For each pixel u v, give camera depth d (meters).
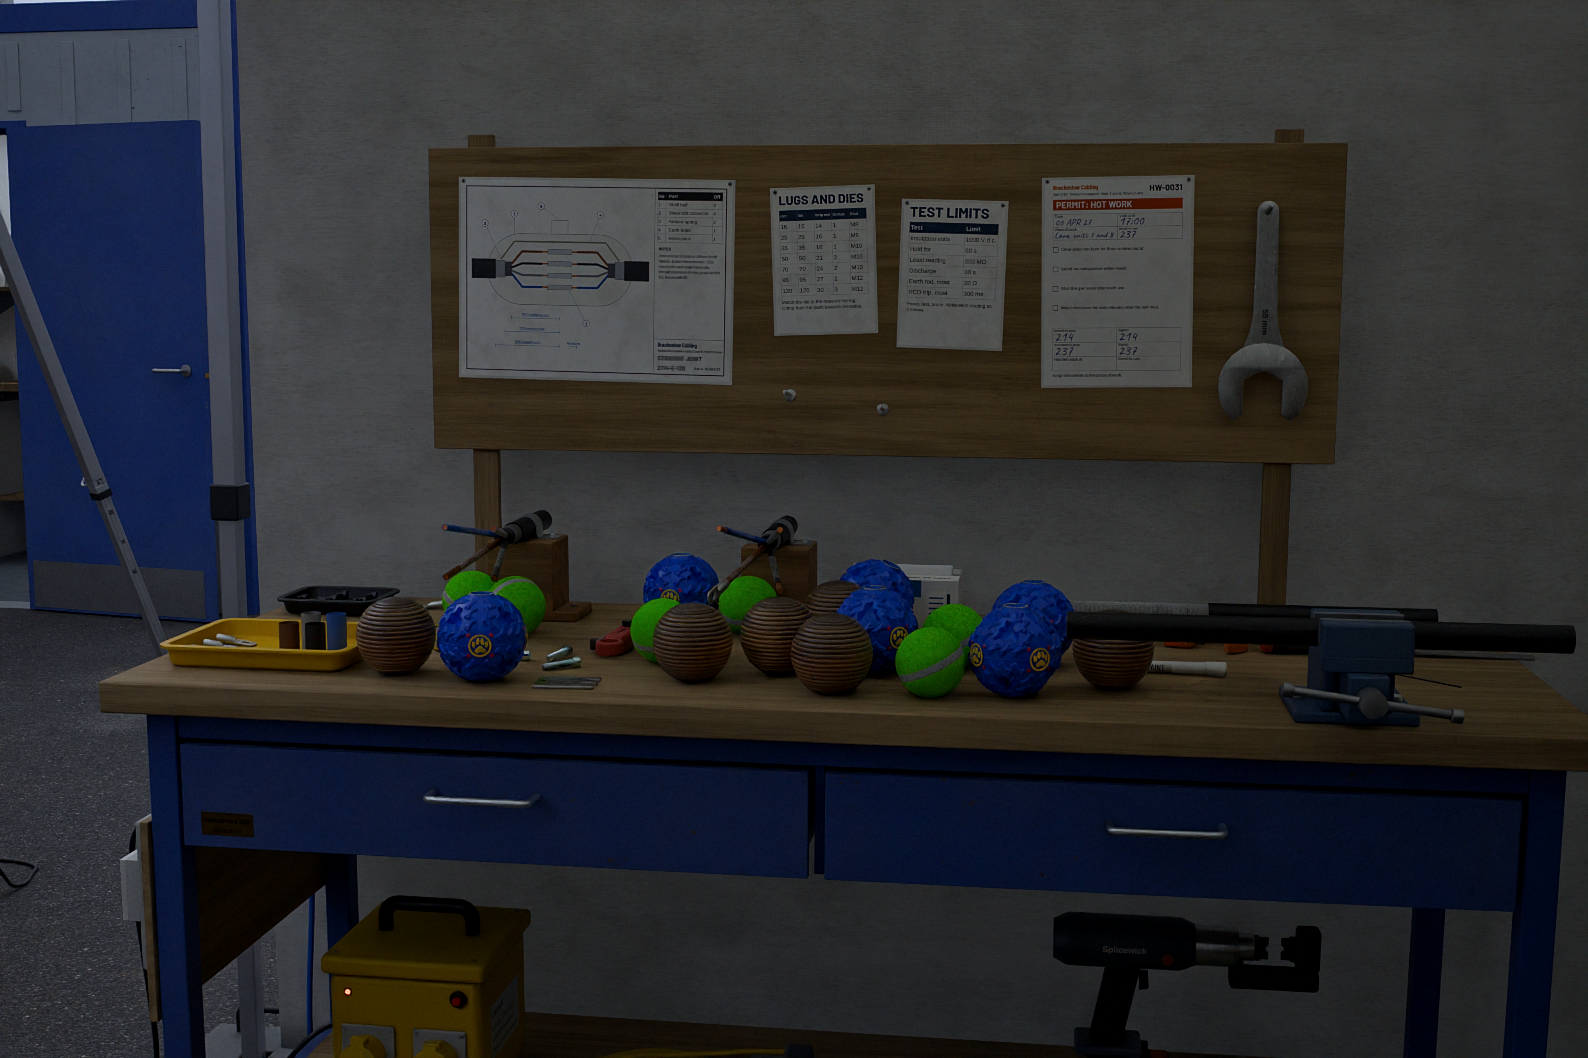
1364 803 1.995
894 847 2.079
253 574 7.355
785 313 2.611
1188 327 2.532
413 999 2.404
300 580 2.869
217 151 2.805
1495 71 2.510
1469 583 2.609
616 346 2.652
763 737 2.052
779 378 2.626
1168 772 2.037
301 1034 2.983
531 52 2.702
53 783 4.830
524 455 2.788
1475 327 2.560
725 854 2.109
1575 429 2.559
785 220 2.593
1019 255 2.553
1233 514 2.645
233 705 2.141
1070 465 2.670
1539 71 2.501
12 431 8.988
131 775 4.918
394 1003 2.409
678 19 2.664
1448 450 2.589
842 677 2.081
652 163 2.610
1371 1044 2.719
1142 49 2.576
